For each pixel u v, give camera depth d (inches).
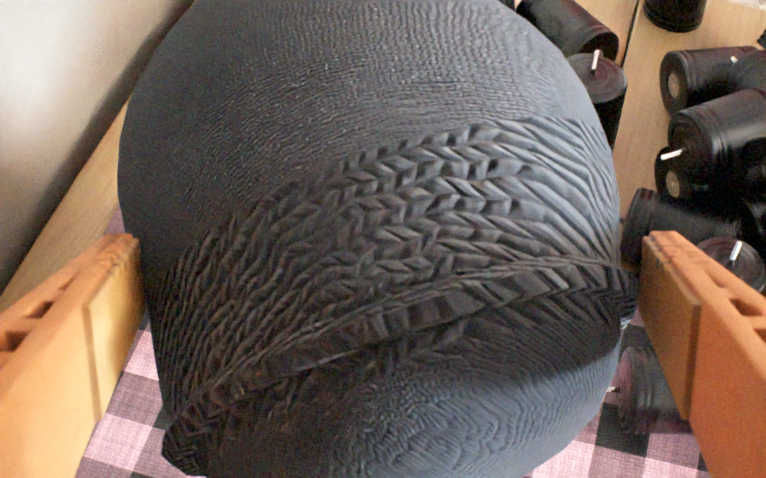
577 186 6.00
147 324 20.13
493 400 5.64
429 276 5.60
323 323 5.56
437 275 5.60
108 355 5.74
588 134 6.19
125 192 6.68
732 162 20.16
